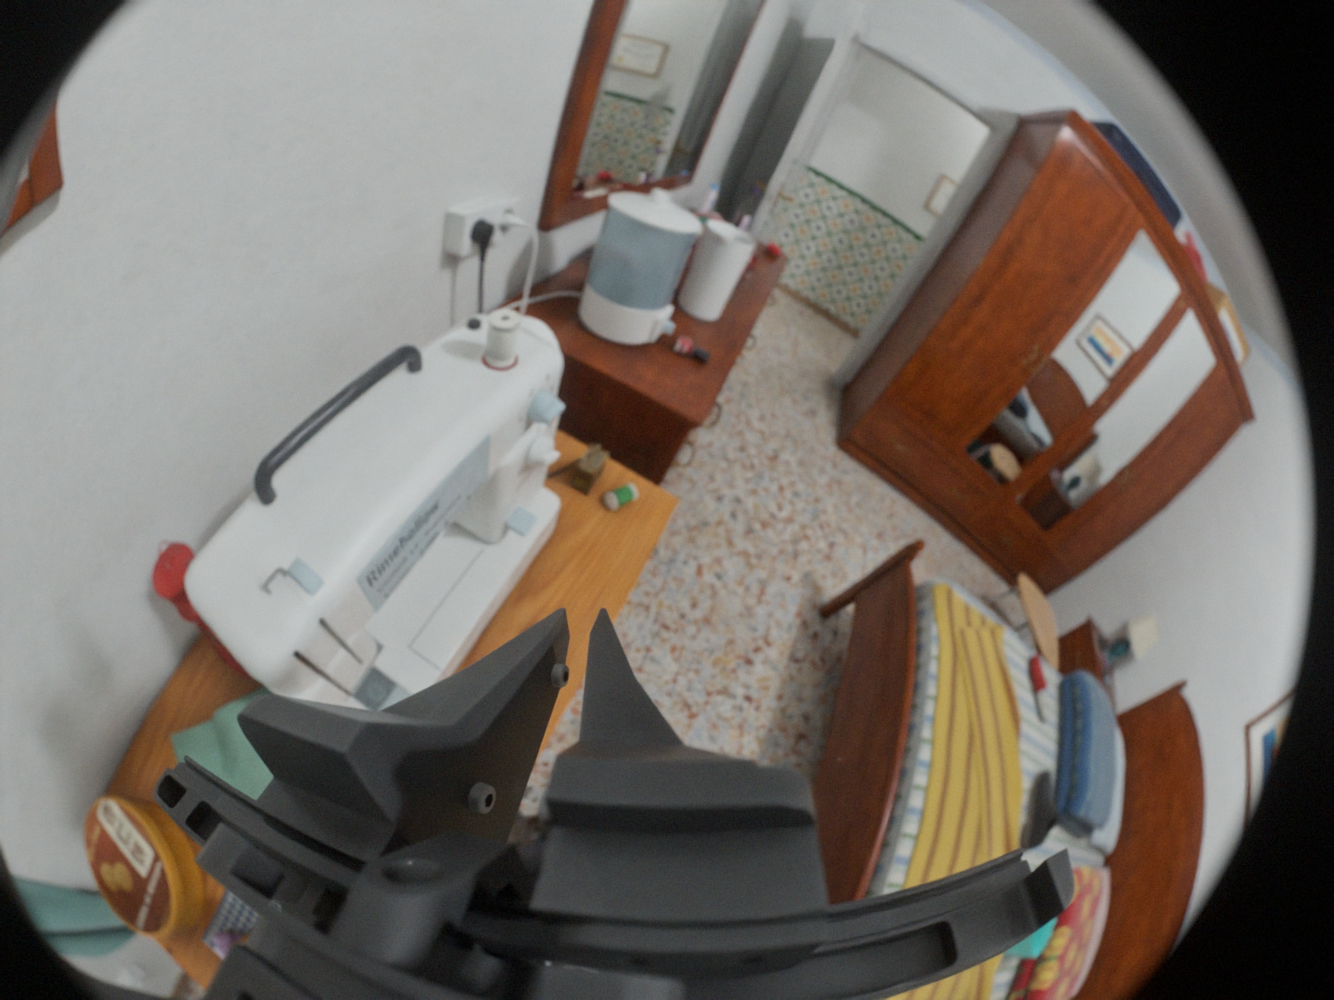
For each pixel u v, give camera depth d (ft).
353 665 0.949
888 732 2.841
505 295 2.574
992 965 1.311
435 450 0.987
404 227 1.467
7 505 0.332
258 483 0.740
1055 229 2.779
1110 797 1.965
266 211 0.850
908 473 6.822
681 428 2.453
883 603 3.956
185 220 0.604
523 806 3.365
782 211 5.963
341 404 0.877
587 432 2.797
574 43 1.339
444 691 0.259
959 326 4.695
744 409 7.073
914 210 7.281
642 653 4.449
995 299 4.077
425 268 1.761
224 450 1.216
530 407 1.245
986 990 1.137
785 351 8.696
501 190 1.842
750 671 4.617
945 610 3.354
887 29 2.857
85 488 0.640
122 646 0.912
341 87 0.731
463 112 1.243
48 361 0.374
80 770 0.618
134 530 0.894
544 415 1.252
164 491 0.991
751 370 7.826
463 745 0.231
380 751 0.167
